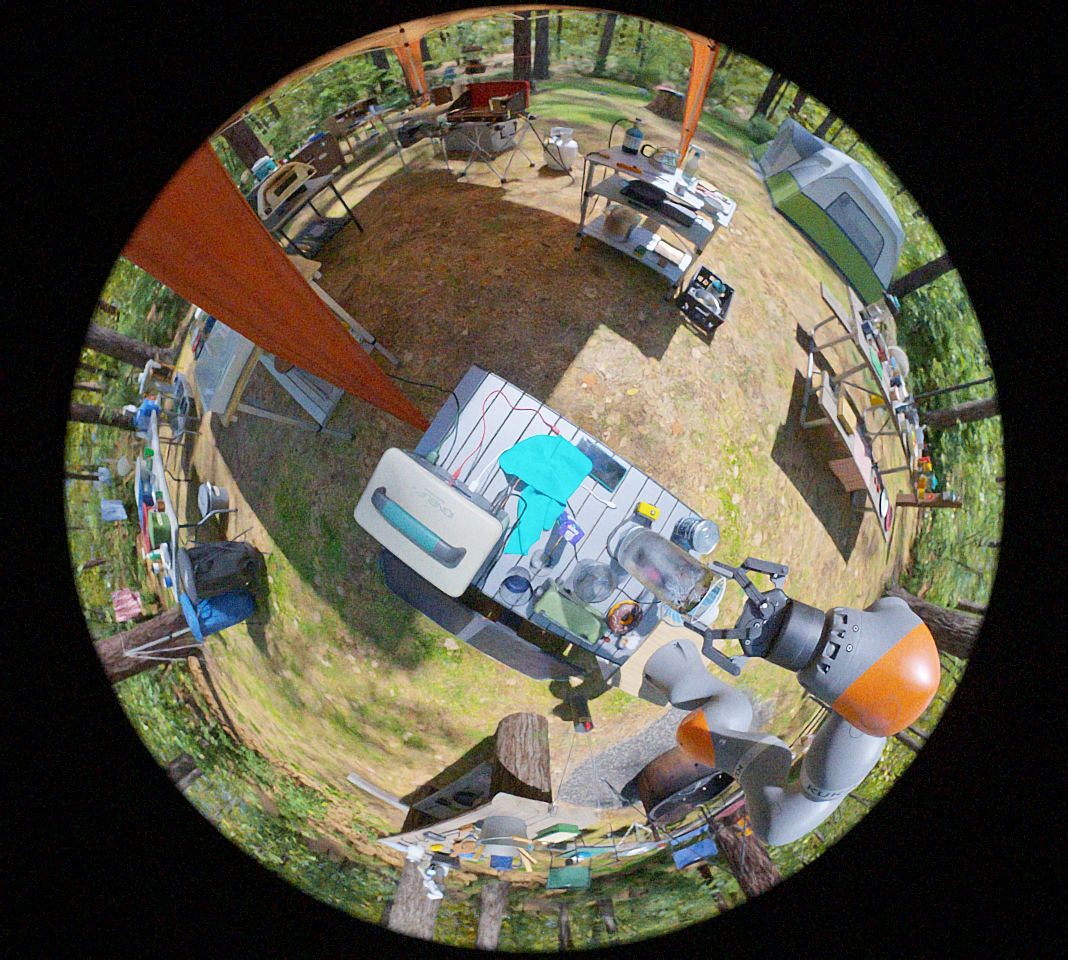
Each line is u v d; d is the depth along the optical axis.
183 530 1.300
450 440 0.703
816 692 0.102
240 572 1.002
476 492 0.663
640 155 0.650
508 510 0.698
